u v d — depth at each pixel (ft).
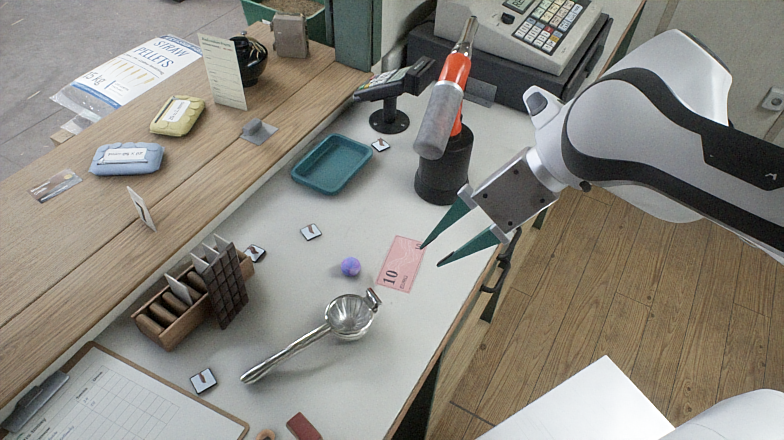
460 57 3.077
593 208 8.083
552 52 4.224
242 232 3.499
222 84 4.006
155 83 7.523
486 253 3.486
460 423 5.814
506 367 6.280
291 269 3.323
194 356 2.908
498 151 4.167
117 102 7.222
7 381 2.623
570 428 3.027
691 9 7.675
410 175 3.937
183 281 3.080
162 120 3.846
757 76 7.804
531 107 2.043
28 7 11.139
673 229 7.880
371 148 4.004
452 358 4.868
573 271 7.269
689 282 7.246
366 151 4.018
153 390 2.758
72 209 3.374
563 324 6.707
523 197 2.084
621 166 1.379
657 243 7.682
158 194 3.496
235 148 3.829
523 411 3.079
